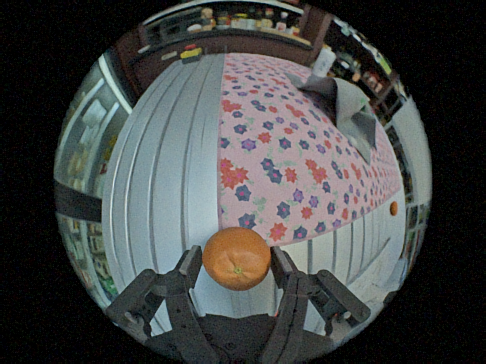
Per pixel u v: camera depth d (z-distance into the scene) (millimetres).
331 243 130
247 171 149
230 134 163
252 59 283
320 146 174
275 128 174
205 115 172
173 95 189
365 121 172
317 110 208
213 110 177
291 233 131
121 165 136
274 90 211
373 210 152
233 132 164
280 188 146
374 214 150
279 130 173
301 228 134
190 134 171
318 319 80
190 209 131
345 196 152
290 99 206
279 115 184
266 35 226
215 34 223
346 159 175
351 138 189
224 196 138
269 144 163
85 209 127
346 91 125
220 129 164
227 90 197
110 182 124
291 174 153
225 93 193
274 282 122
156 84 211
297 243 129
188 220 127
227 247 78
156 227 119
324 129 190
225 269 72
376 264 98
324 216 140
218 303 97
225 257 75
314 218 139
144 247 108
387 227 143
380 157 213
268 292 107
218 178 143
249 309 97
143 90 400
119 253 94
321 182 154
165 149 150
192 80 210
